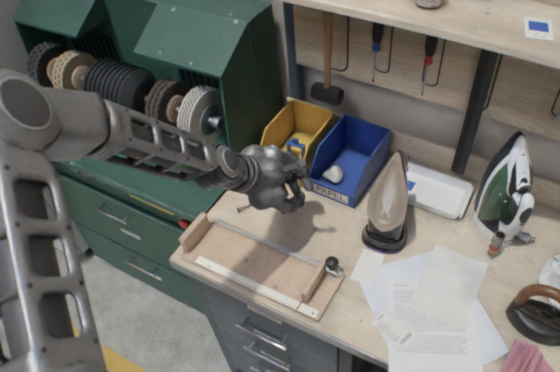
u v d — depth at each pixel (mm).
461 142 1302
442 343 1111
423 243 1295
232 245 1294
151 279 2153
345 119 1461
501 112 1227
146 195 1473
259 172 1029
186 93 1491
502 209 1227
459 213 1311
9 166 489
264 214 1377
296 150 1534
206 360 2053
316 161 1388
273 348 1495
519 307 1098
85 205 1890
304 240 1315
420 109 1410
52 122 556
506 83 1162
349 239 1312
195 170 880
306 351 1377
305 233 1329
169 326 2160
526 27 913
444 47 1174
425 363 1082
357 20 1238
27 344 460
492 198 1207
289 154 1161
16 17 1551
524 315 1097
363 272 1242
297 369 1532
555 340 1072
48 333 471
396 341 1119
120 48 1634
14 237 465
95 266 2380
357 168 1475
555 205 1345
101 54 1702
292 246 1303
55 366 448
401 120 1475
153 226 1693
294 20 1333
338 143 1487
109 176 1555
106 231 1988
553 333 1067
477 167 1390
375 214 1197
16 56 1656
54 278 487
